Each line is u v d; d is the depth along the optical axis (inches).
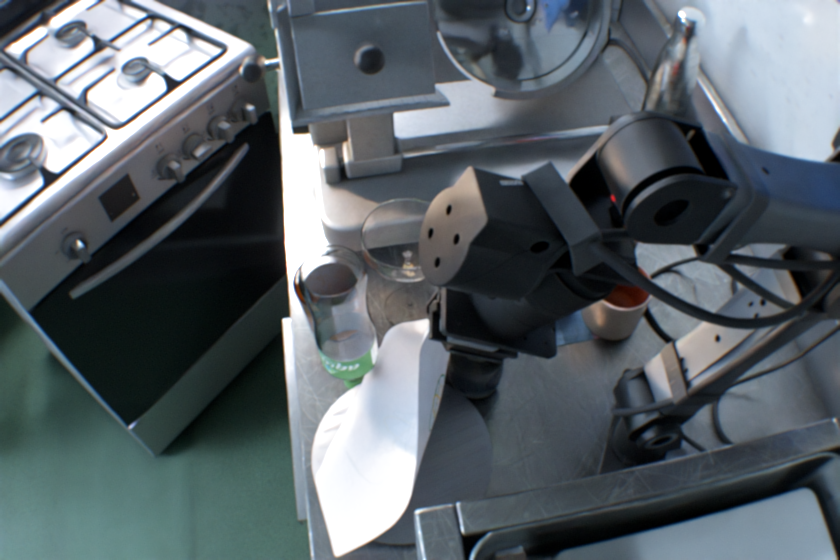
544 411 32.73
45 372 73.74
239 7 75.27
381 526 27.32
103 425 69.94
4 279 39.24
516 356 20.70
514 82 38.88
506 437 32.04
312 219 40.02
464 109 40.76
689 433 31.70
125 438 69.07
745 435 31.45
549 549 22.56
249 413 70.56
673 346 25.49
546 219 15.60
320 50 29.03
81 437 69.13
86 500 65.10
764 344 21.41
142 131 43.50
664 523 22.84
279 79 47.64
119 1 53.10
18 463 67.32
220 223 54.65
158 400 59.71
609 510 19.45
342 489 29.17
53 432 69.45
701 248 16.67
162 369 57.88
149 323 53.45
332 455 30.01
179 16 50.86
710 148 16.61
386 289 37.05
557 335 35.06
